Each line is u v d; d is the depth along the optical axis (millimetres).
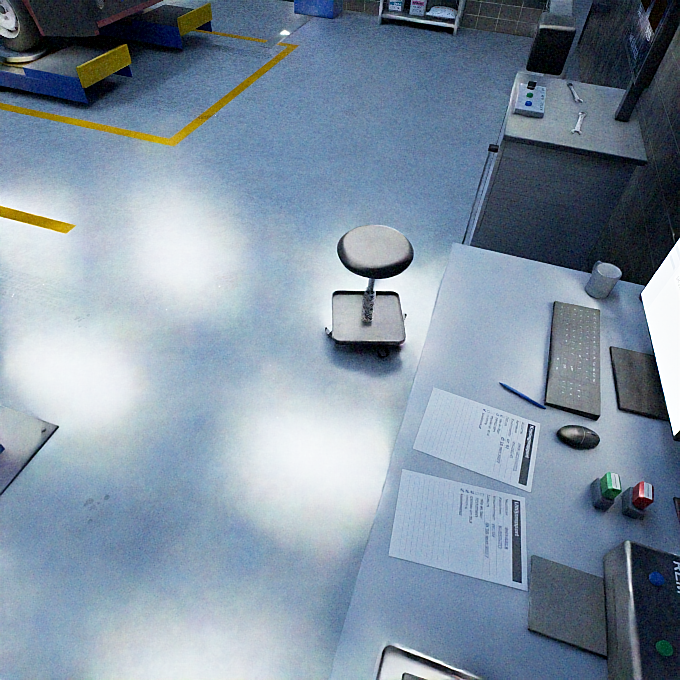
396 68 5065
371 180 3506
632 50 1856
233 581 1660
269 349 2374
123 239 2903
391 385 2261
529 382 1371
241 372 2270
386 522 1081
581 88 2258
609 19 4430
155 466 1931
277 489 1891
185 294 2608
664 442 1258
